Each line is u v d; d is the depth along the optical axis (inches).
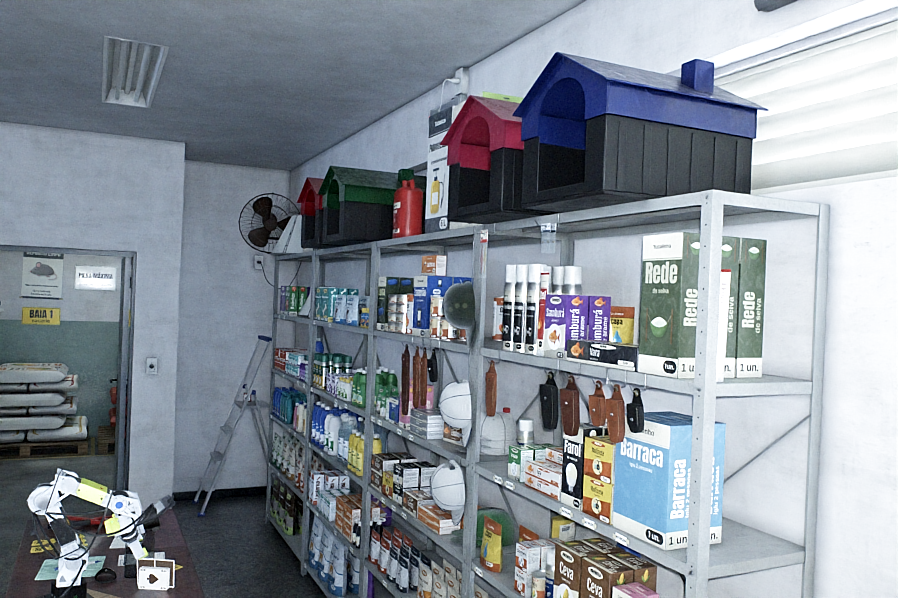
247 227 264.22
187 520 234.74
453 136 104.90
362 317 158.59
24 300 343.79
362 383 158.89
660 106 76.21
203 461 259.53
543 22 117.02
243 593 179.89
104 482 275.67
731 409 85.88
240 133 208.89
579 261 113.87
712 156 79.62
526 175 87.12
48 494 83.01
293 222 222.37
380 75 148.70
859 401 71.53
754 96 85.72
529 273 98.22
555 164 89.64
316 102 171.71
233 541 216.88
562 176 90.09
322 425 183.73
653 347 75.84
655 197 76.48
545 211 94.95
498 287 136.43
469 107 100.76
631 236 102.99
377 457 147.30
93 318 356.19
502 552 105.46
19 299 342.92
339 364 184.98
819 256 74.47
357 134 201.32
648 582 83.18
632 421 75.17
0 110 191.27
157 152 221.78
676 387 71.95
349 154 207.16
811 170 79.40
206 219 258.28
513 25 118.81
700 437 68.71
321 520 178.98
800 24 74.44
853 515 71.68
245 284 264.34
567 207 85.37
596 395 81.17
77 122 202.31
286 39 129.50
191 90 165.27
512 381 130.79
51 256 348.05
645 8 95.78
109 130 211.31
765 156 85.22
